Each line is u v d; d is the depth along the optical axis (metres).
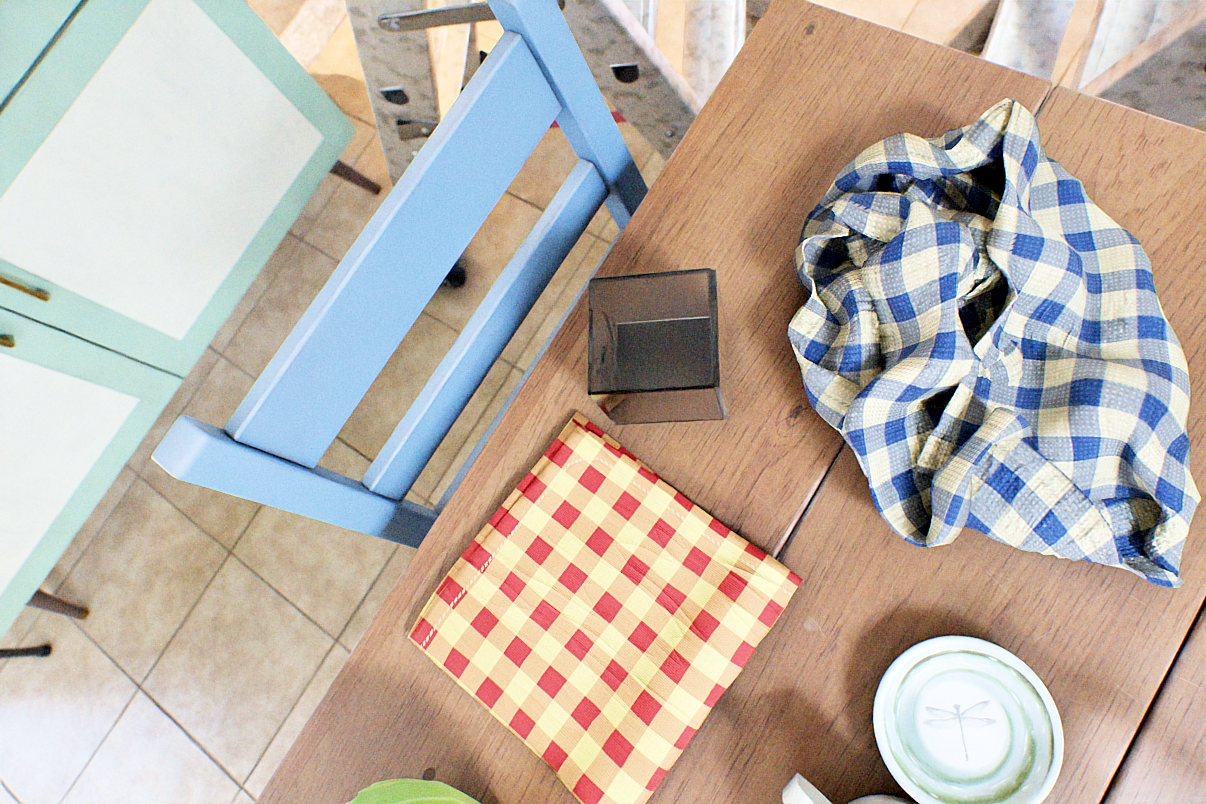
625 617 0.477
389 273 0.504
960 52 0.535
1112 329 0.439
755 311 0.519
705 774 0.451
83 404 1.215
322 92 1.308
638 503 0.493
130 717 1.403
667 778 0.456
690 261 0.540
